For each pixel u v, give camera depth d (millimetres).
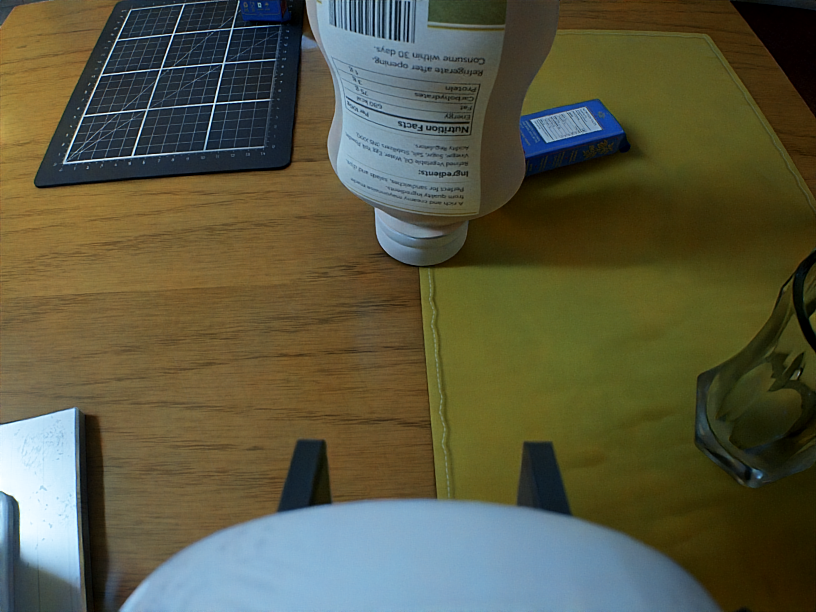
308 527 56
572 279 321
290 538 54
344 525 55
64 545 236
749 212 349
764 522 246
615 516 251
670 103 407
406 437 274
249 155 375
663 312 309
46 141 394
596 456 266
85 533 244
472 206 278
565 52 440
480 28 197
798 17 1866
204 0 488
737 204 352
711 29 467
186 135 387
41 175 371
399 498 258
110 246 339
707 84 421
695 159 374
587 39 450
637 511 252
